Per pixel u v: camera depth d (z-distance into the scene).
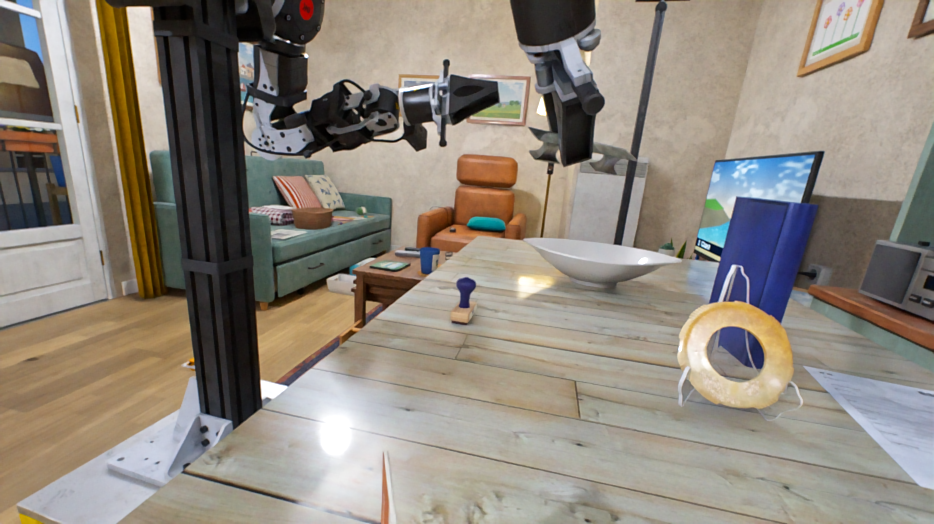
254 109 0.670
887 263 0.805
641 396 0.382
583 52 3.423
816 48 1.674
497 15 3.491
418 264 1.798
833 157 1.505
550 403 0.358
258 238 2.298
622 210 1.082
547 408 0.350
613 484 0.269
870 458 0.317
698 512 0.251
